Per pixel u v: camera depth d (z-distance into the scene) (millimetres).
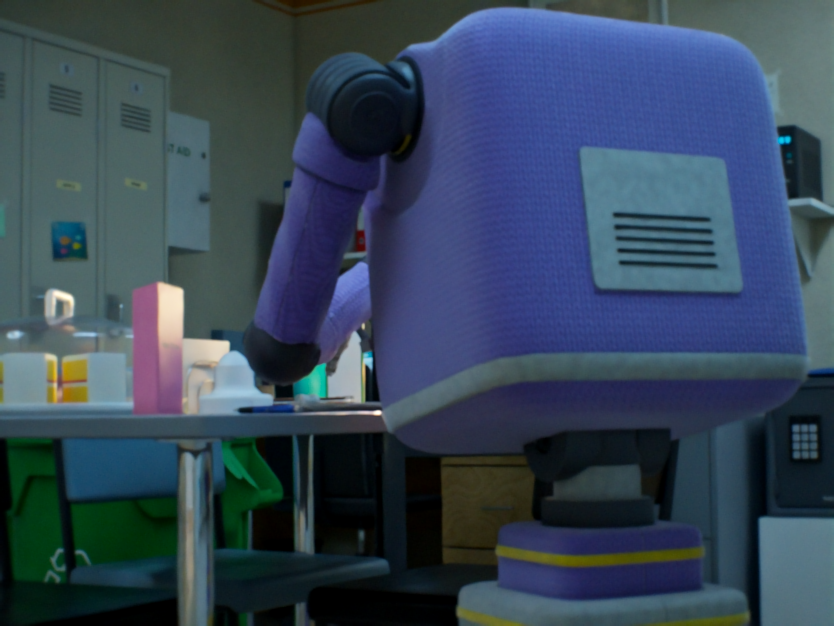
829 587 4249
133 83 4394
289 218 1663
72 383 1918
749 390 1558
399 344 1638
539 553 1573
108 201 4276
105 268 4252
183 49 5210
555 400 1462
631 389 1491
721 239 1566
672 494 2331
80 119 4186
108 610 1977
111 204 4287
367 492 4570
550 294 1461
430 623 2090
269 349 1713
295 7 5832
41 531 3045
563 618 1482
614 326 1483
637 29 1607
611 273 1493
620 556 1544
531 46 1527
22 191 3971
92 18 4797
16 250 3942
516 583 1623
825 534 4264
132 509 3011
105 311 4243
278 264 1686
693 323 1526
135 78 4405
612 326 1481
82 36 4751
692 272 1538
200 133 4988
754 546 4484
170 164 4841
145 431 1550
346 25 5701
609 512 1583
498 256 1464
